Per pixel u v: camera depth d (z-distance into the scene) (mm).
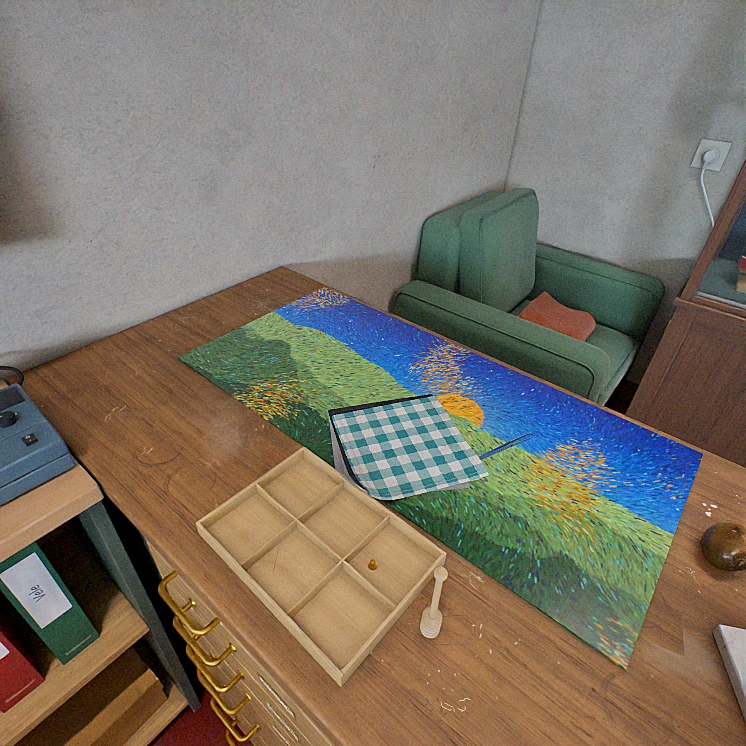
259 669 571
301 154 1090
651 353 1904
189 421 722
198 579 523
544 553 558
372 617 492
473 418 742
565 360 1305
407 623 492
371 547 556
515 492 628
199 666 671
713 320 1357
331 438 695
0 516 579
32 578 683
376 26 1107
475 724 423
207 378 803
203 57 835
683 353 1454
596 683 453
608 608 508
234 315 976
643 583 531
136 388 781
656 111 1549
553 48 1655
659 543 573
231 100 907
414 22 1196
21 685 746
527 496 624
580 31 1584
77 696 975
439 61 1333
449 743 412
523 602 513
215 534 564
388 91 1225
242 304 1014
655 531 587
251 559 527
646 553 562
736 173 1490
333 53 1044
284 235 1150
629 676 458
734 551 530
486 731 419
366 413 737
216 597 508
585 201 1810
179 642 1146
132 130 794
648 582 533
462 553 555
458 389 799
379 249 1476
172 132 846
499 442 702
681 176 1584
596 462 676
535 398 786
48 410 732
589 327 1654
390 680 449
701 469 675
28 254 751
